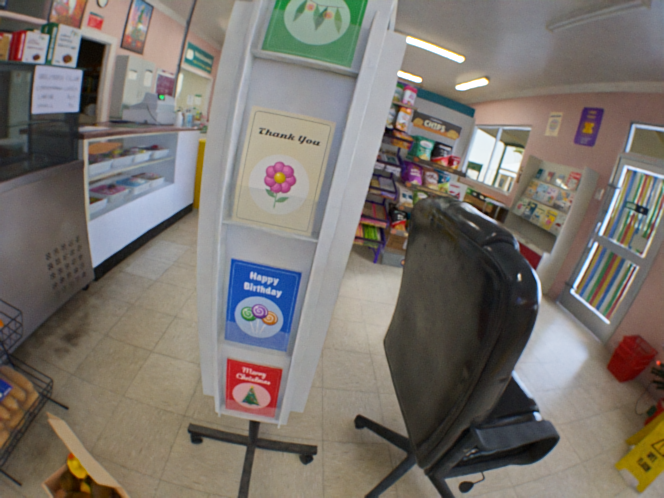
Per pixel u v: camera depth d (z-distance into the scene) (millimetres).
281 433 1004
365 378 1415
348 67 331
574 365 1824
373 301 2183
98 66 3743
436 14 2750
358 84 331
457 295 501
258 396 581
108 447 674
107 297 1377
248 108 369
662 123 1677
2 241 667
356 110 378
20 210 752
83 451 439
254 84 355
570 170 3117
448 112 3294
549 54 2542
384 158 2640
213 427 937
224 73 362
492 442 452
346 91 367
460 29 2932
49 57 674
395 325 888
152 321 1353
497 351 380
